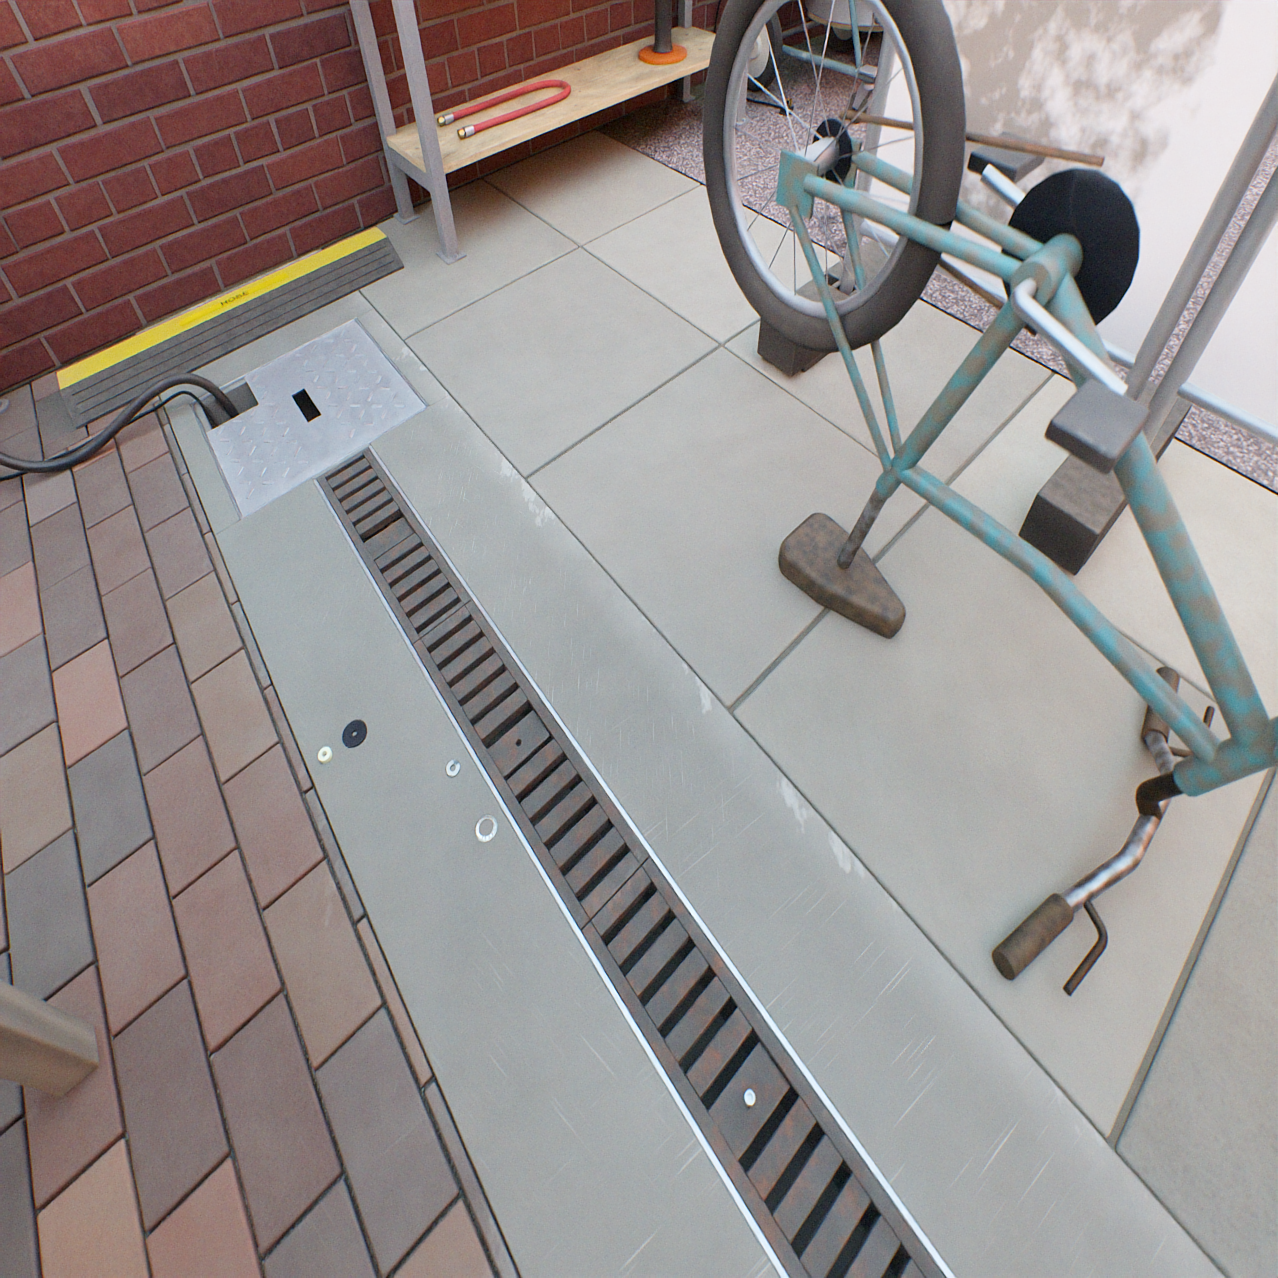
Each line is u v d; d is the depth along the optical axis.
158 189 1.597
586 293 1.691
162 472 1.360
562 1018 0.756
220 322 1.622
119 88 1.460
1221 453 1.250
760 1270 0.624
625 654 1.043
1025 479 1.231
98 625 1.127
